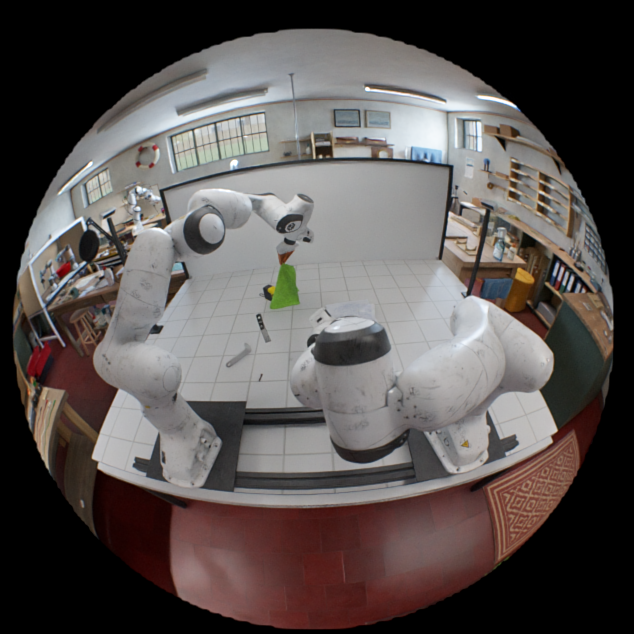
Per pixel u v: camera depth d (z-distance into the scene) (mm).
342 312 1093
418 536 915
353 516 1061
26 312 1802
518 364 344
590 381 756
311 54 1087
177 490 569
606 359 588
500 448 537
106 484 1099
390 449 311
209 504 1123
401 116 3082
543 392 1263
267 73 1508
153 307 432
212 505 1120
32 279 1536
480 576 503
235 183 1209
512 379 361
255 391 845
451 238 1633
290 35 610
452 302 1152
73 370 1980
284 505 566
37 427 548
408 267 1451
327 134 3335
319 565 860
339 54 1083
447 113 2907
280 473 584
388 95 2546
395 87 2039
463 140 3046
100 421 1513
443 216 1335
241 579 777
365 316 1075
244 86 1823
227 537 976
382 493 554
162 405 447
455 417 265
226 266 1548
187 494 563
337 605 642
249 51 845
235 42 554
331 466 627
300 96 2734
